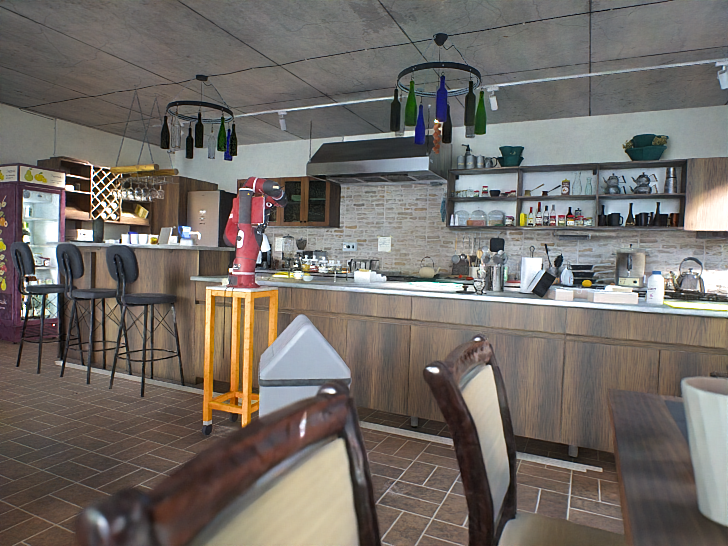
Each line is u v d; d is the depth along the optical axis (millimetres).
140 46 3954
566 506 2233
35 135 6053
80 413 3247
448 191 5762
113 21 3530
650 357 2552
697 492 735
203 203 6947
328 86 4750
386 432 3105
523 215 5455
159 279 4217
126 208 7206
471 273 5683
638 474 853
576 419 2711
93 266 4631
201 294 3892
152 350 4142
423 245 6235
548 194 5569
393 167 5394
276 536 518
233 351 3172
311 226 6627
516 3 3094
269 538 507
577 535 1150
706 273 4938
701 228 4666
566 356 2730
